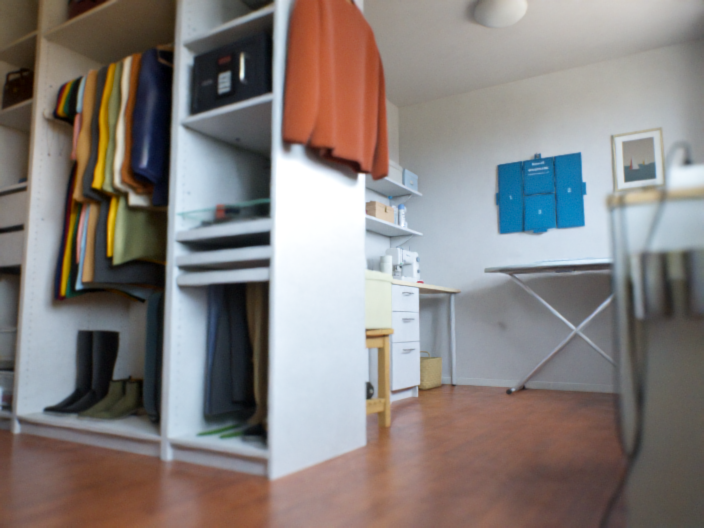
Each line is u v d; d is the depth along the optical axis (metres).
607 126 4.028
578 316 4.004
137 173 2.218
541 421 2.723
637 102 3.939
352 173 2.250
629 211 1.195
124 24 2.582
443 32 3.682
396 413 2.985
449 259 4.563
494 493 1.565
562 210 4.119
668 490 1.109
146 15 2.508
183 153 2.114
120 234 2.369
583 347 3.966
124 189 2.342
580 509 1.427
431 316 4.596
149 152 2.236
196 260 1.985
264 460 1.762
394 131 4.859
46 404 2.598
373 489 1.607
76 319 2.752
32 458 1.999
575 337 4.001
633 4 3.367
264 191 2.512
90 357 2.657
